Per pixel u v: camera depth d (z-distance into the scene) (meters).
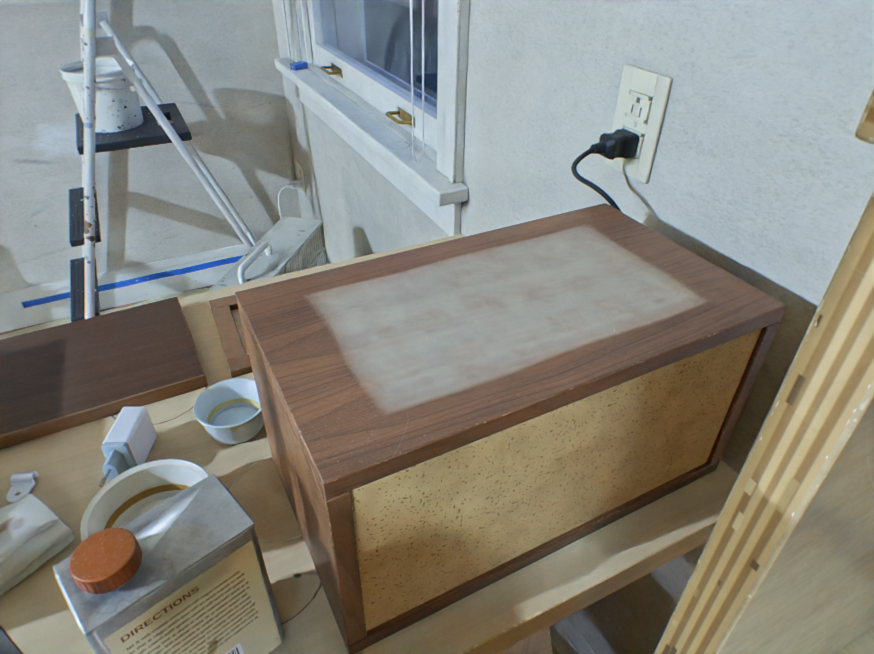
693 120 0.595
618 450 0.492
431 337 0.448
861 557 0.224
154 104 1.542
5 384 0.676
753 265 0.576
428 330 0.455
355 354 0.430
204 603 0.376
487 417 0.380
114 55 1.445
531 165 0.864
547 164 0.829
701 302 0.490
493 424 0.383
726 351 0.488
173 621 0.363
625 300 0.491
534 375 0.413
